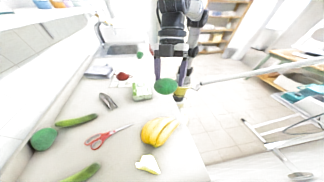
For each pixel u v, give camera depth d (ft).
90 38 3.900
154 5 8.316
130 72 3.019
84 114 1.861
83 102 2.081
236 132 4.499
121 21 5.979
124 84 2.564
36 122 1.534
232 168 1.889
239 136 4.364
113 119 1.800
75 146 1.448
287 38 10.432
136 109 1.985
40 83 1.698
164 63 9.526
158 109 2.001
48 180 1.167
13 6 1.504
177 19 0.745
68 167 1.264
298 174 0.744
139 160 1.342
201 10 1.156
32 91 1.555
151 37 10.295
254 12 8.181
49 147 1.428
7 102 1.254
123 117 1.838
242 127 4.695
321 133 0.988
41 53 1.810
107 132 1.585
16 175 1.162
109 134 1.561
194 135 4.338
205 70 8.733
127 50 5.201
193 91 6.554
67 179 1.098
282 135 4.457
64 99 2.039
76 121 1.631
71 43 2.700
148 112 1.939
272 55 5.978
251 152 3.896
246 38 9.110
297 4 11.168
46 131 1.361
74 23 3.005
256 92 6.669
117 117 1.834
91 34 4.055
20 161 1.217
